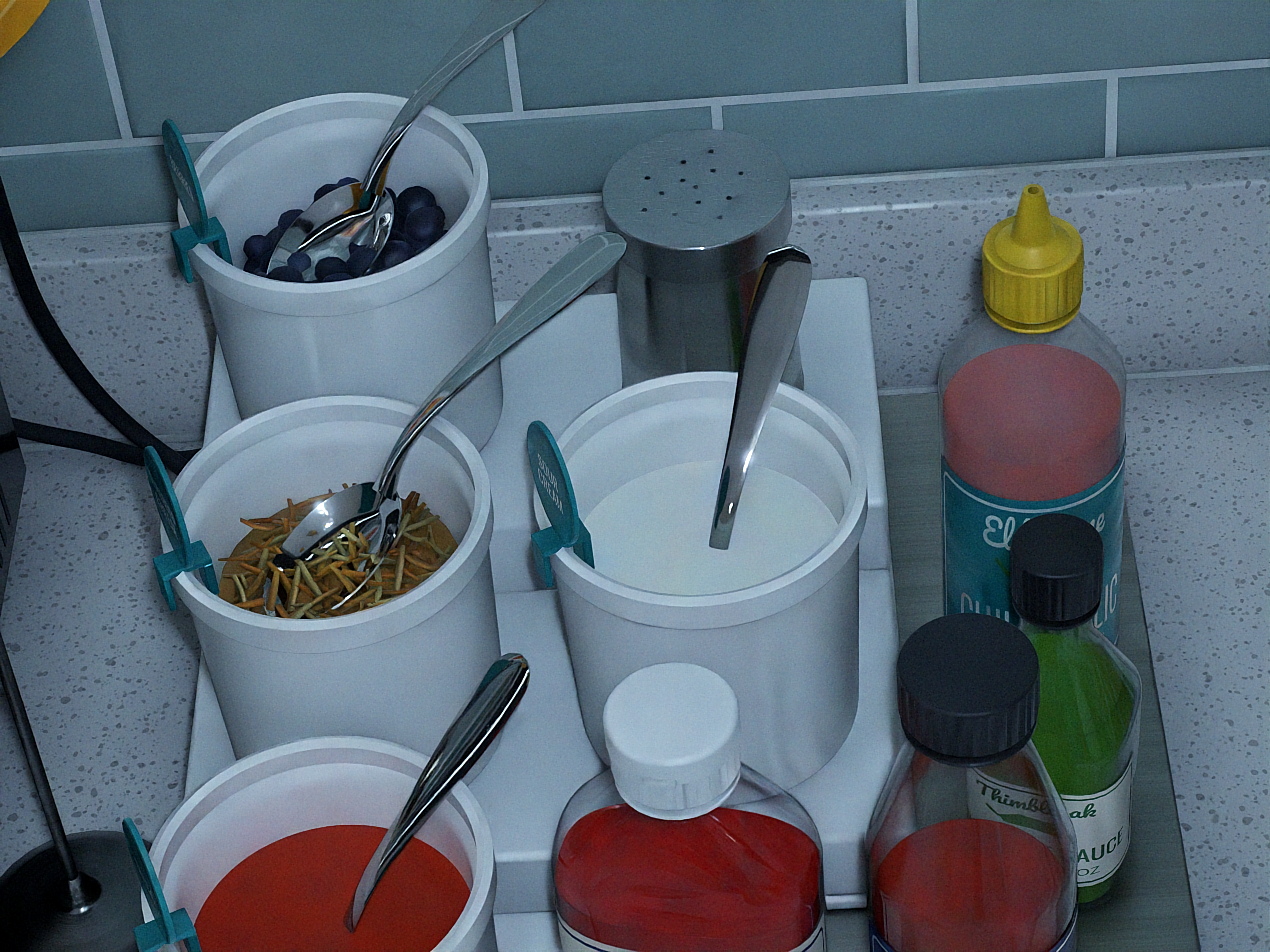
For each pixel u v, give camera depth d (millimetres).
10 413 1357
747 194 1119
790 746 1074
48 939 1168
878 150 1289
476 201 1108
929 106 1274
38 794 1137
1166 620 1249
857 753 1103
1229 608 1251
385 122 1159
